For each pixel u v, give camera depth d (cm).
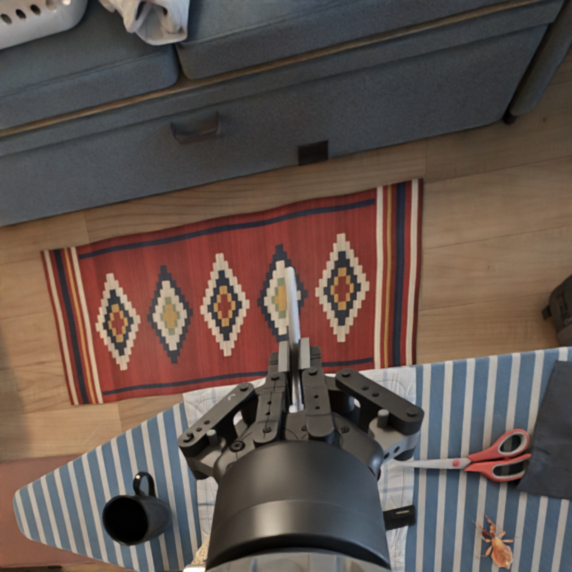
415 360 125.5
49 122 94.5
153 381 139.0
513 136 106.8
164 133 98.0
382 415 15.5
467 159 109.5
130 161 105.4
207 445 17.5
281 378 18.3
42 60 83.0
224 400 18.1
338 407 18.7
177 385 138.3
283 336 128.9
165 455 58.2
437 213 114.0
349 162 113.4
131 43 80.5
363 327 124.8
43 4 75.3
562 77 102.0
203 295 128.6
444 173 111.1
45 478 62.1
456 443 52.1
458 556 56.5
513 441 51.1
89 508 62.5
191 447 16.8
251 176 117.7
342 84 89.4
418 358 125.7
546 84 92.8
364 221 116.6
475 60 86.3
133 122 94.6
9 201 115.9
